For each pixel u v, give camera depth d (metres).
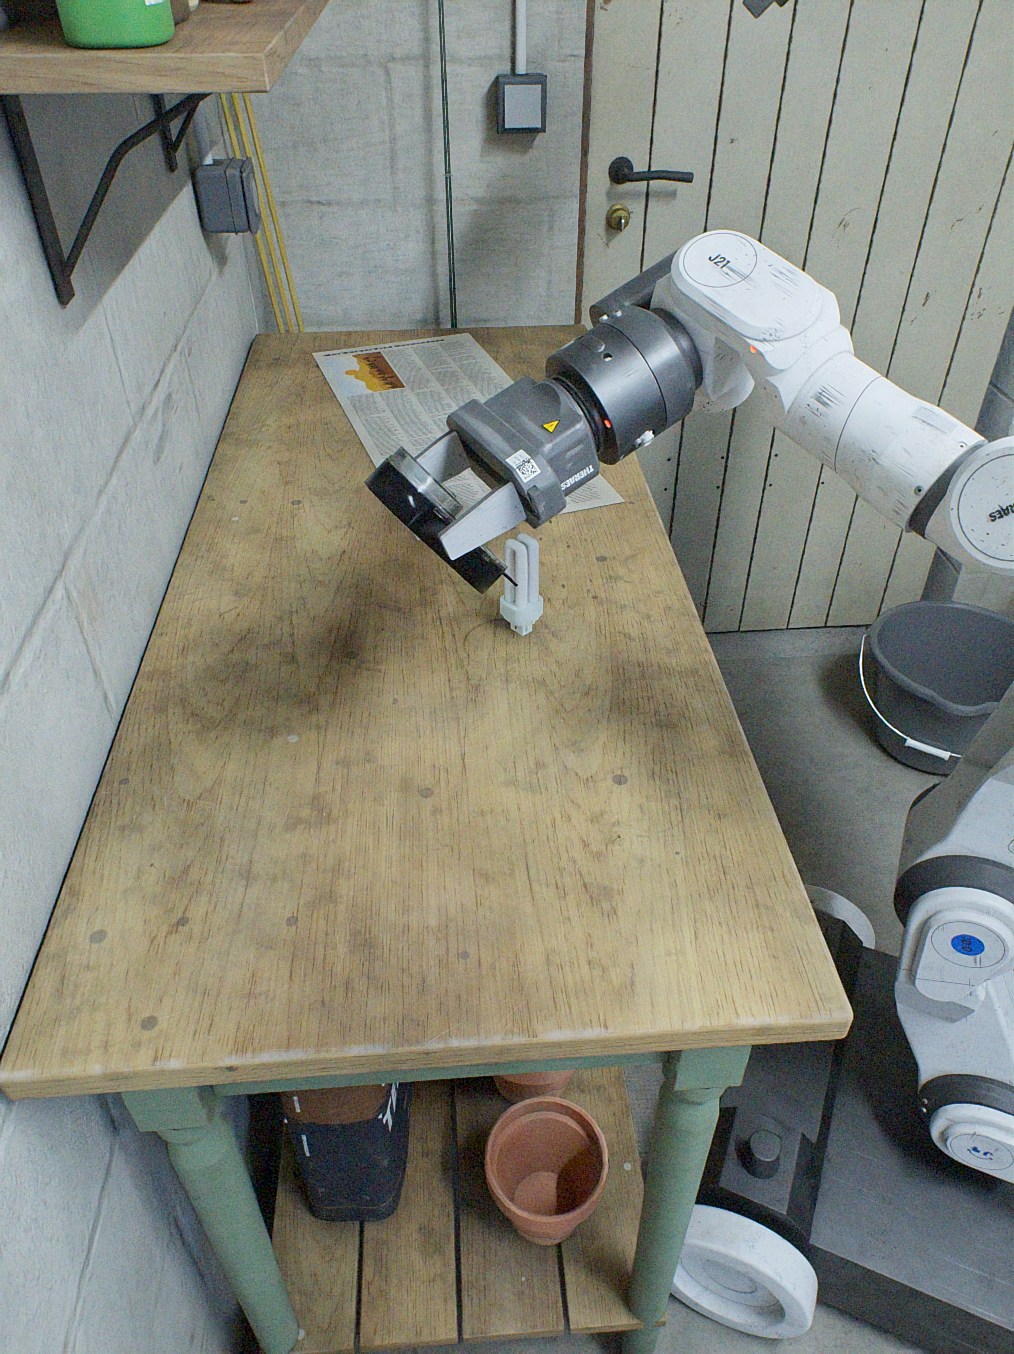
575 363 0.661
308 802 0.792
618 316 0.679
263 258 1.577
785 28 1.612
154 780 0.813
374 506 1.168
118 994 0.657
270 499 1.182
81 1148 0.753
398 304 1.760
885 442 0.618
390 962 0.675
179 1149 0.784
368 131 1.587
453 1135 1.441
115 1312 0.812
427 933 0.693
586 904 0.712
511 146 1.615
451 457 0.711
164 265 1.116
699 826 0.771
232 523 1.138
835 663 2.304
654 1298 1.051
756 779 0.811
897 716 1.961
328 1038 0.631
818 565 2.279
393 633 0.970
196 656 0.943
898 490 0.618
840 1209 1.199
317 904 0.713
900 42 1.637
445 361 1.516
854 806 1.948
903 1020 1.139
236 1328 1.203
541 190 1.660
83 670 0.805
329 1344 1.082
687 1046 0.650
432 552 1.088
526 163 1.632
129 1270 0.848
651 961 0.675
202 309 1.284
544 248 1.719
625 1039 0.639
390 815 0.781
